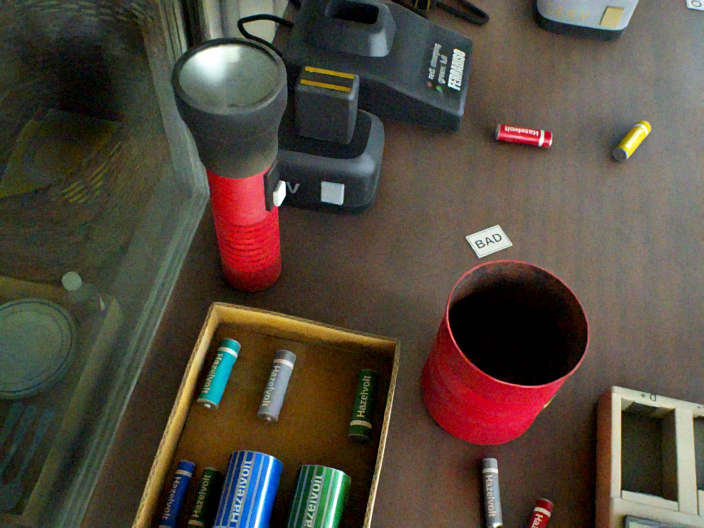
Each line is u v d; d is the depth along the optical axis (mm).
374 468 446
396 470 446
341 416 460
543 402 411
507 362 488
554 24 686
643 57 686
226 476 410
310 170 512
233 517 389
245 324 483
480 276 426
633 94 655
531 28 700
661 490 438
